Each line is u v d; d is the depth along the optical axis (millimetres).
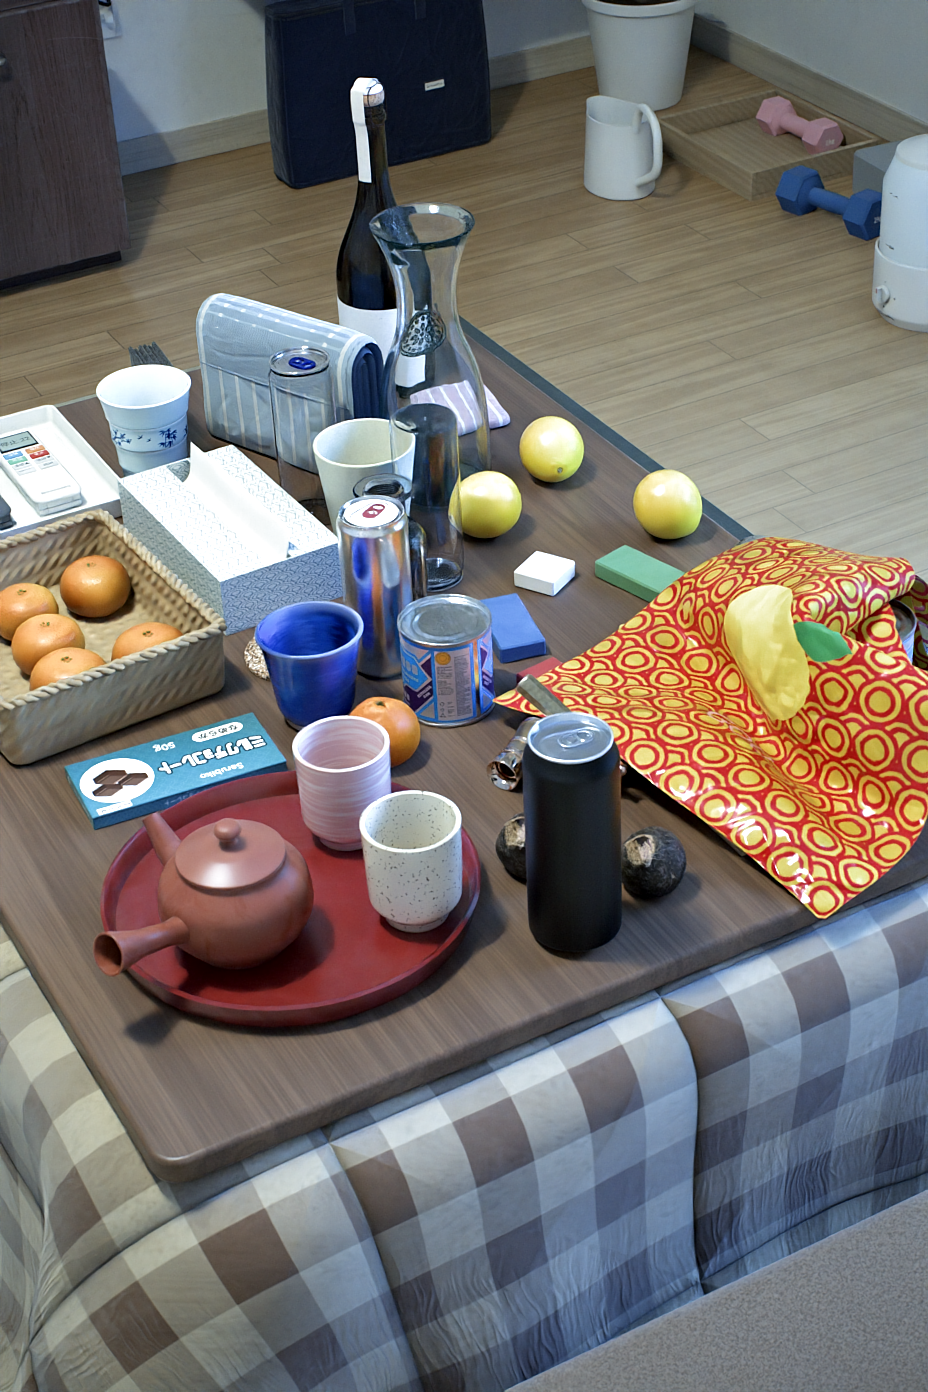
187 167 4020
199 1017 1596
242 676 1943
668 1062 1604
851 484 3007
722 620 1865
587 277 3573
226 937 1584
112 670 1843
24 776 1838
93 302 3574
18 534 2021
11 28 3373
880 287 3350
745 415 3177
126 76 3924
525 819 1591
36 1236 1709
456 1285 1577
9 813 1799
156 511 2068
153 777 1809
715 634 1879
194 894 1589
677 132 3925
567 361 3337
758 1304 1596
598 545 2094
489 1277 1590
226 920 1580
